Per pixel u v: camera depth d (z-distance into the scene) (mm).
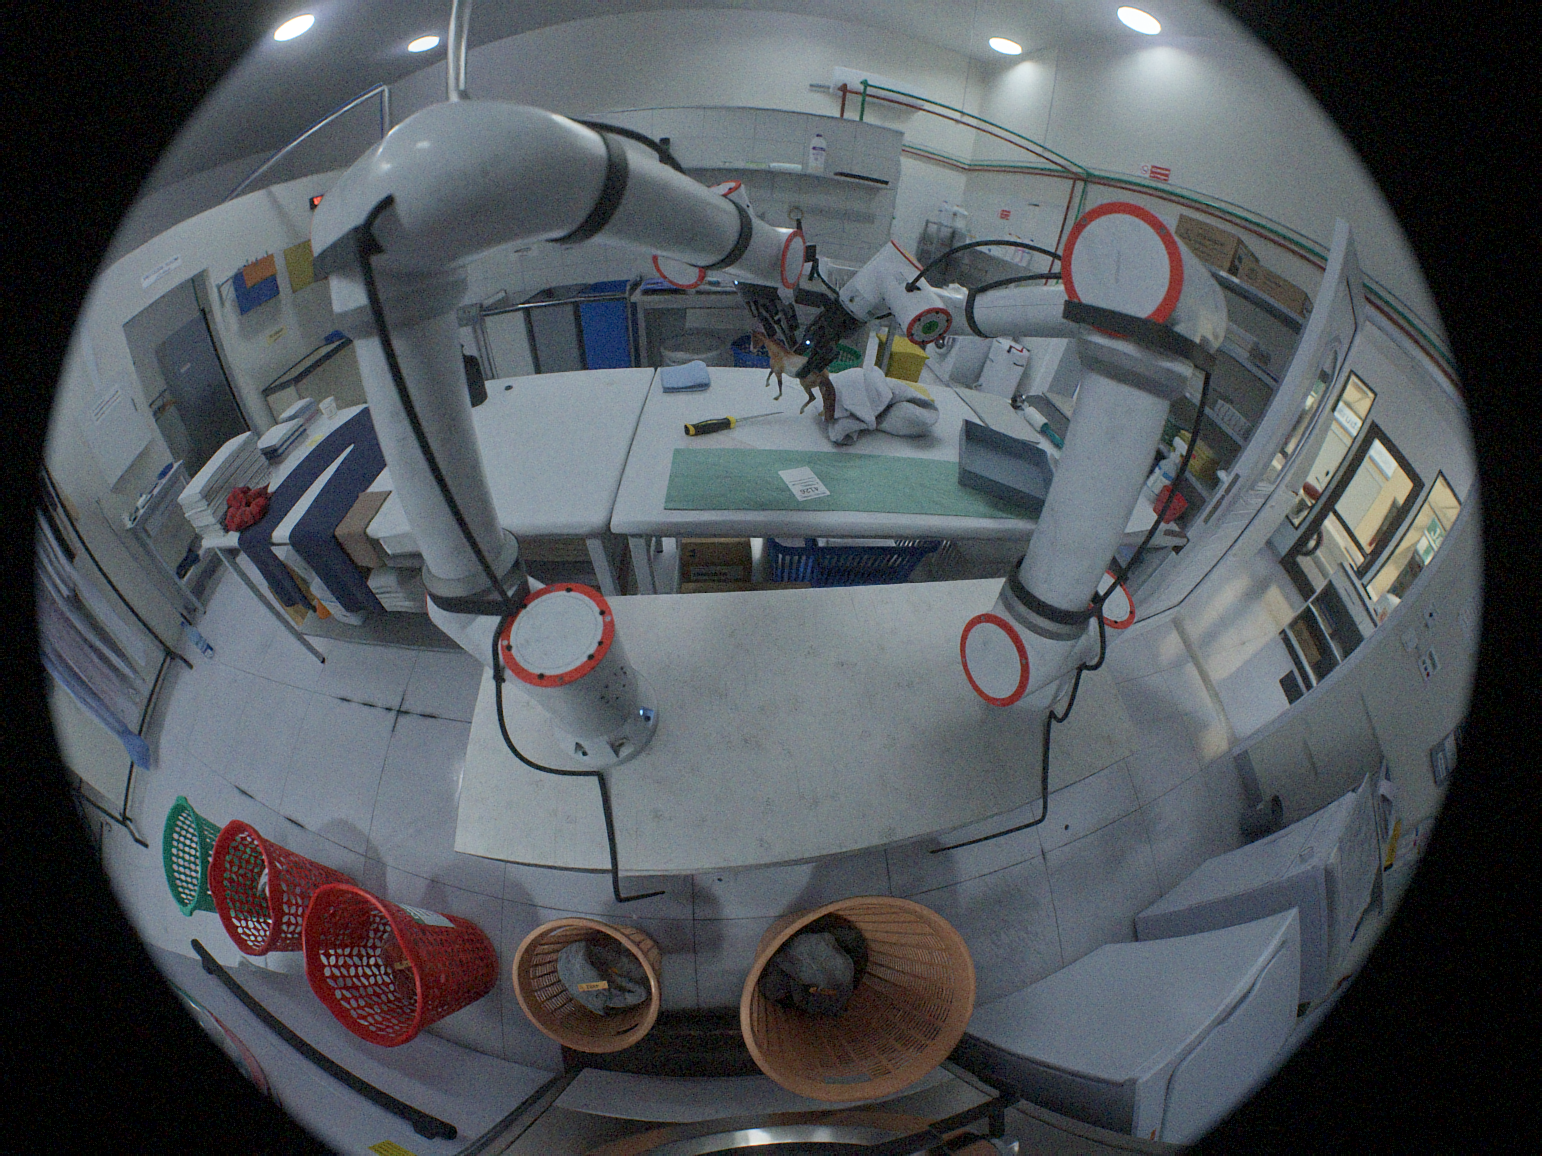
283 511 730
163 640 826
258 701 1025
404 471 267
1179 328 186
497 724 492
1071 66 1146
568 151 140
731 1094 433
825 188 1924
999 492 920
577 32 1708
